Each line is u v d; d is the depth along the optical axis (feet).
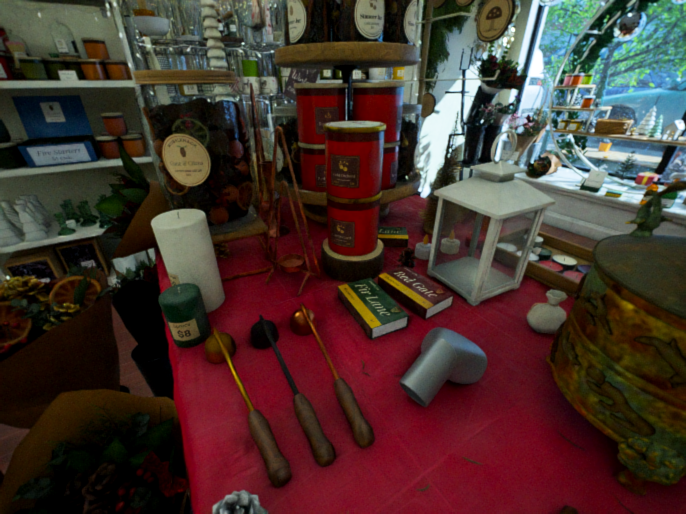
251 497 0.788
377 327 1.370
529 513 0.825
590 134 7.539
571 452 0.960
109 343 1.938
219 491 0.877
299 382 1.197
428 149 9.866
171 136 1.434
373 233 1.741
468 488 0.877
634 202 6.858
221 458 0.953
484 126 8.036
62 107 4.728
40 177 5.434
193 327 1.320
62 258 5.317
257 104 6.712
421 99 2.788
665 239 0.890
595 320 0.875
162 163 1.655
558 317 1.352
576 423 1.042
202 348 1.356
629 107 18.090
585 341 0.911
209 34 1.901
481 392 1.150
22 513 1.189
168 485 1.326
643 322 0.749
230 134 1.597
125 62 4.464
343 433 1.020
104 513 1.228
